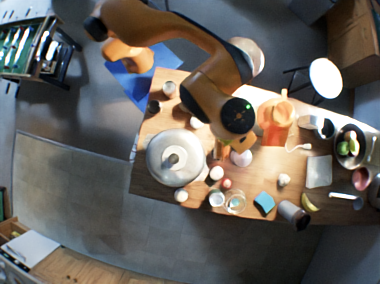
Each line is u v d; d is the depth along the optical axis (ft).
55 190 6.622
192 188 3.587
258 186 3.597
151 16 1.461
